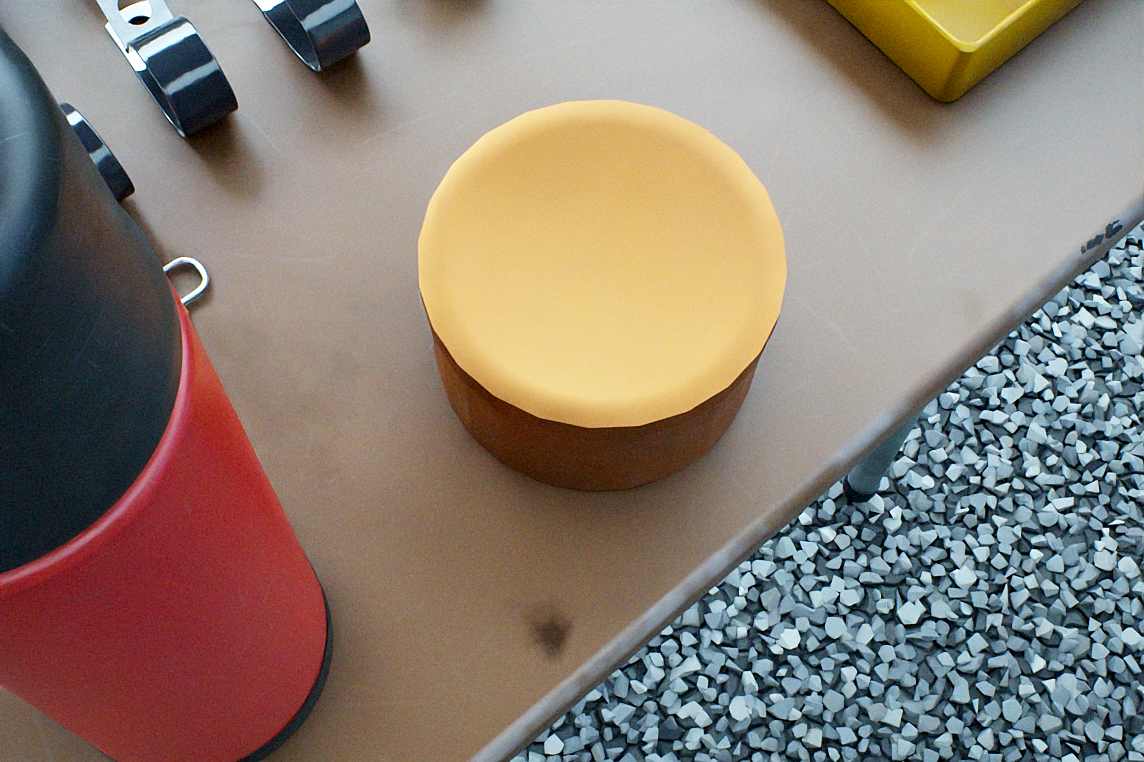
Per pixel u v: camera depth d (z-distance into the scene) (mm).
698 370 414
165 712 345
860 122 514
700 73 519
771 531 463
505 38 523
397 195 498
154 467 256
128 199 495
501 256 425
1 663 290
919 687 1148
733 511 459
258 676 367
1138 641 1167
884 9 506
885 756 1134
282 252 489
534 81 516
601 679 449
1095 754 1139
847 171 506
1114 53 527
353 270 487
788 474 464
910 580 1182
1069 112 517
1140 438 1234
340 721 432
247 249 489
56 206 201
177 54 479
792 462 466
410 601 446
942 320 486
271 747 420
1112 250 1299
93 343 219
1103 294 1285
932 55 501
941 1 529
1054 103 519
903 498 1213
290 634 376
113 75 513
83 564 253
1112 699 1152
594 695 1141
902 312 487
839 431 470
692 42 524
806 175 505
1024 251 496
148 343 240
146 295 240
